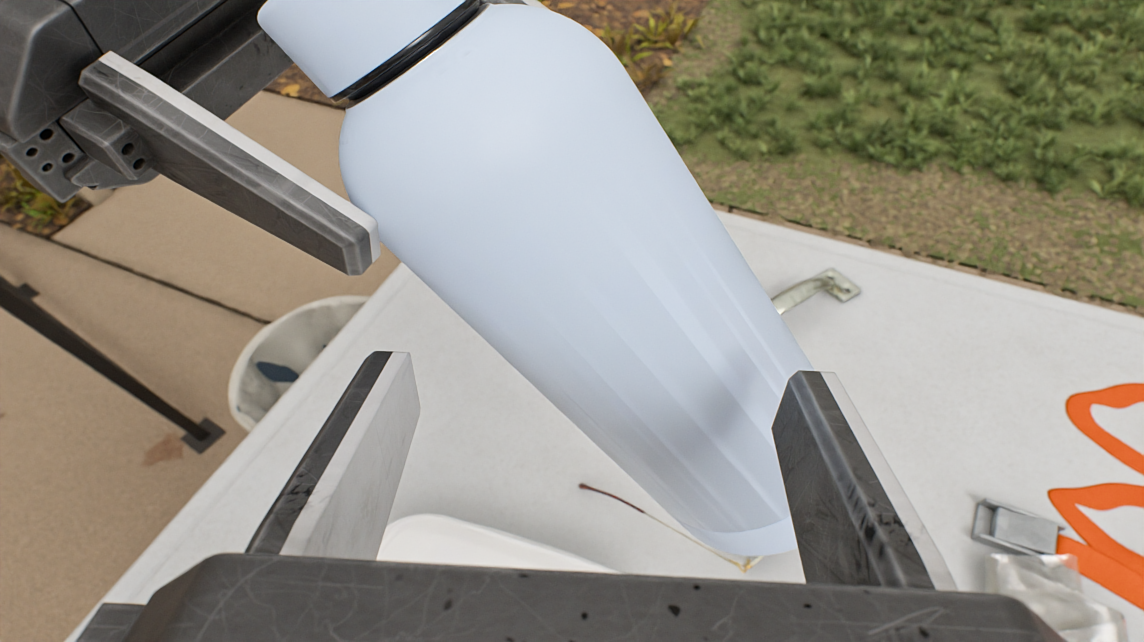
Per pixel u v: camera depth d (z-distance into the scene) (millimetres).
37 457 1392
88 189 1843
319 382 605
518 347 152
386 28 114
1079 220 1630
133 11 125
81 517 1304
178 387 1482
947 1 2290
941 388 563
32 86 116
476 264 131
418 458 550
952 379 567
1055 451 523
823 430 114
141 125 126
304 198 128
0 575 1241
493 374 597
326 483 98
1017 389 558
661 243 137
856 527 95
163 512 1300
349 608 69
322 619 68
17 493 1344
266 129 2064
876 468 104
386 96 121
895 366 579
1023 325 597
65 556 1257
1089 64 1979
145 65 144
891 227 1650
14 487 1352
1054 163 1760
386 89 122
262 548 87
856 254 661
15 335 1603
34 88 117
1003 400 552
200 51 154
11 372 1535
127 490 1334
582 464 539
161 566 508
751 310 161
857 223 1664
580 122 121
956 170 1765
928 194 1716
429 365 607
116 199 1897
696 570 482
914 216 1670
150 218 1838
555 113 118
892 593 72
